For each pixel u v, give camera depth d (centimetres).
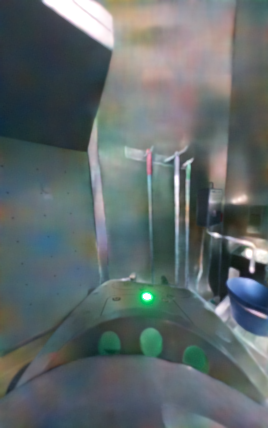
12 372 29.9
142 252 68.9
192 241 98.0
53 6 11.2
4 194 31.7
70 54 14.6
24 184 33.7
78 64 15.7
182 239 89.9
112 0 47.5
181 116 76.3
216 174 110.2
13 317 35.1
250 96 99.2
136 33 54.4
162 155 70.4
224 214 126.3
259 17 90.2
